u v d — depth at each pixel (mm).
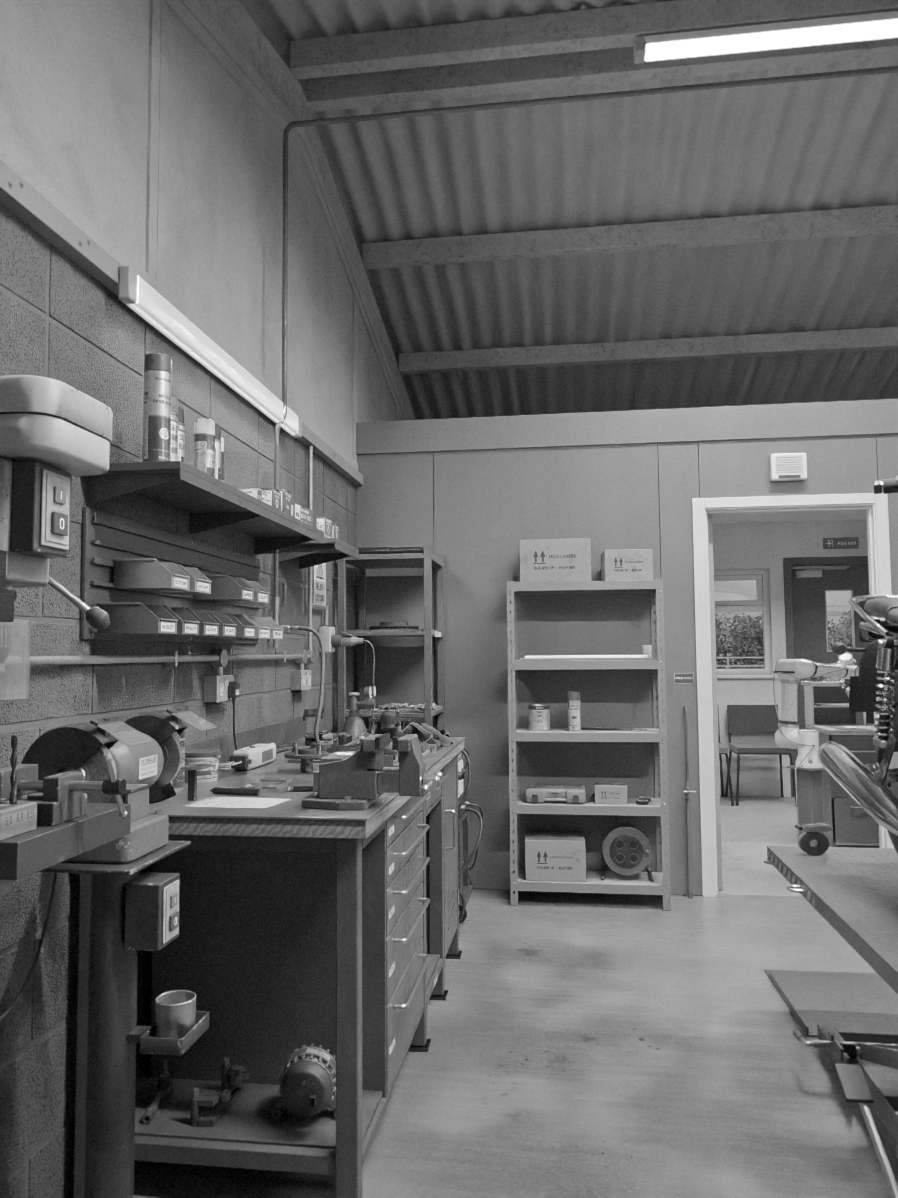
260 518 2860
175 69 2717
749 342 5990
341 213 4713
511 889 4408
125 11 2408
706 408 4703
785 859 2967
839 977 3392
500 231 5165
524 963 3587
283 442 3688
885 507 4548
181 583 2264
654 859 4603
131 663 2369
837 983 3331
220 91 3077
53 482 1226
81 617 2121
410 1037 2564
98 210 2250
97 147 2250
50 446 1163
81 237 2079
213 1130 2045
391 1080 2287
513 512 4824
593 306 5793
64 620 2063
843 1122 2360
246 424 3258
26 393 1149
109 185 2307
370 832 1978
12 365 1877
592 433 4778
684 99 4219
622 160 4580
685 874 4577
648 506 4727
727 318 5905
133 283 2260
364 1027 2241
